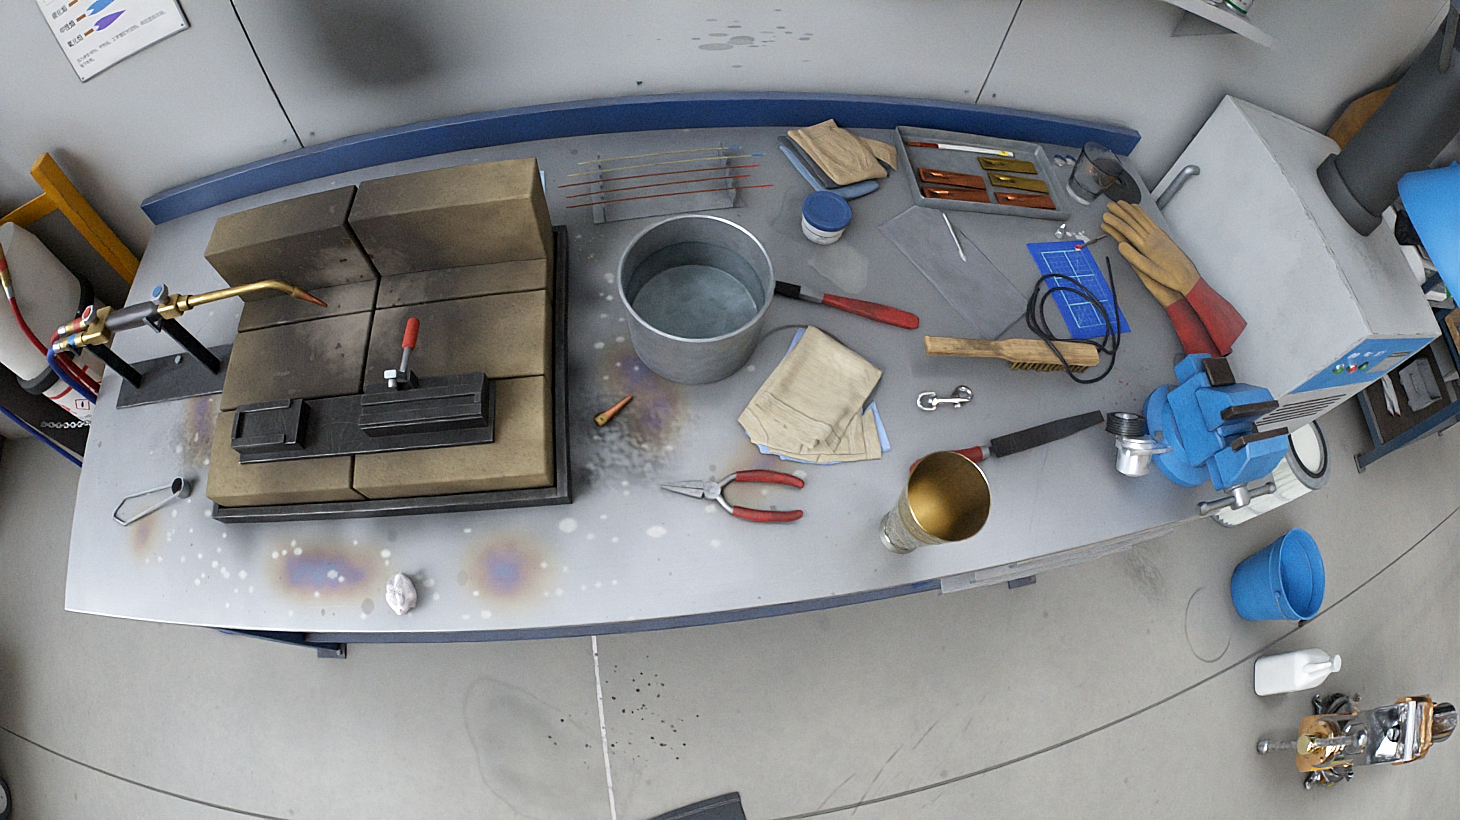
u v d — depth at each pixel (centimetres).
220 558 60.1
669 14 77.1
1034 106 98.2
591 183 87.0
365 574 62.2
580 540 66.5
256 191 83.3
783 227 86.5
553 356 73.7
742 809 126.5
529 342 68.3
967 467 59.0
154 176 74.4
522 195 62.7
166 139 69.1
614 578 65.2
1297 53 76.3
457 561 64.1
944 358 79.9
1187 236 107.2
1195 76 87.6
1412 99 51.3
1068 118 97.9
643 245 71.3
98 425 64.1
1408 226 108.7
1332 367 76.4
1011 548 69.9
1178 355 84.9
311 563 61.8
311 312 67.7
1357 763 92.5
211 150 75.5
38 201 59.4
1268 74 83.4
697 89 90.9
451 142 86.9
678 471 70.7
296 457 59.3
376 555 63.2
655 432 72.4
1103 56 86.0
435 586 62.7
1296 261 78.8
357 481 59.8
